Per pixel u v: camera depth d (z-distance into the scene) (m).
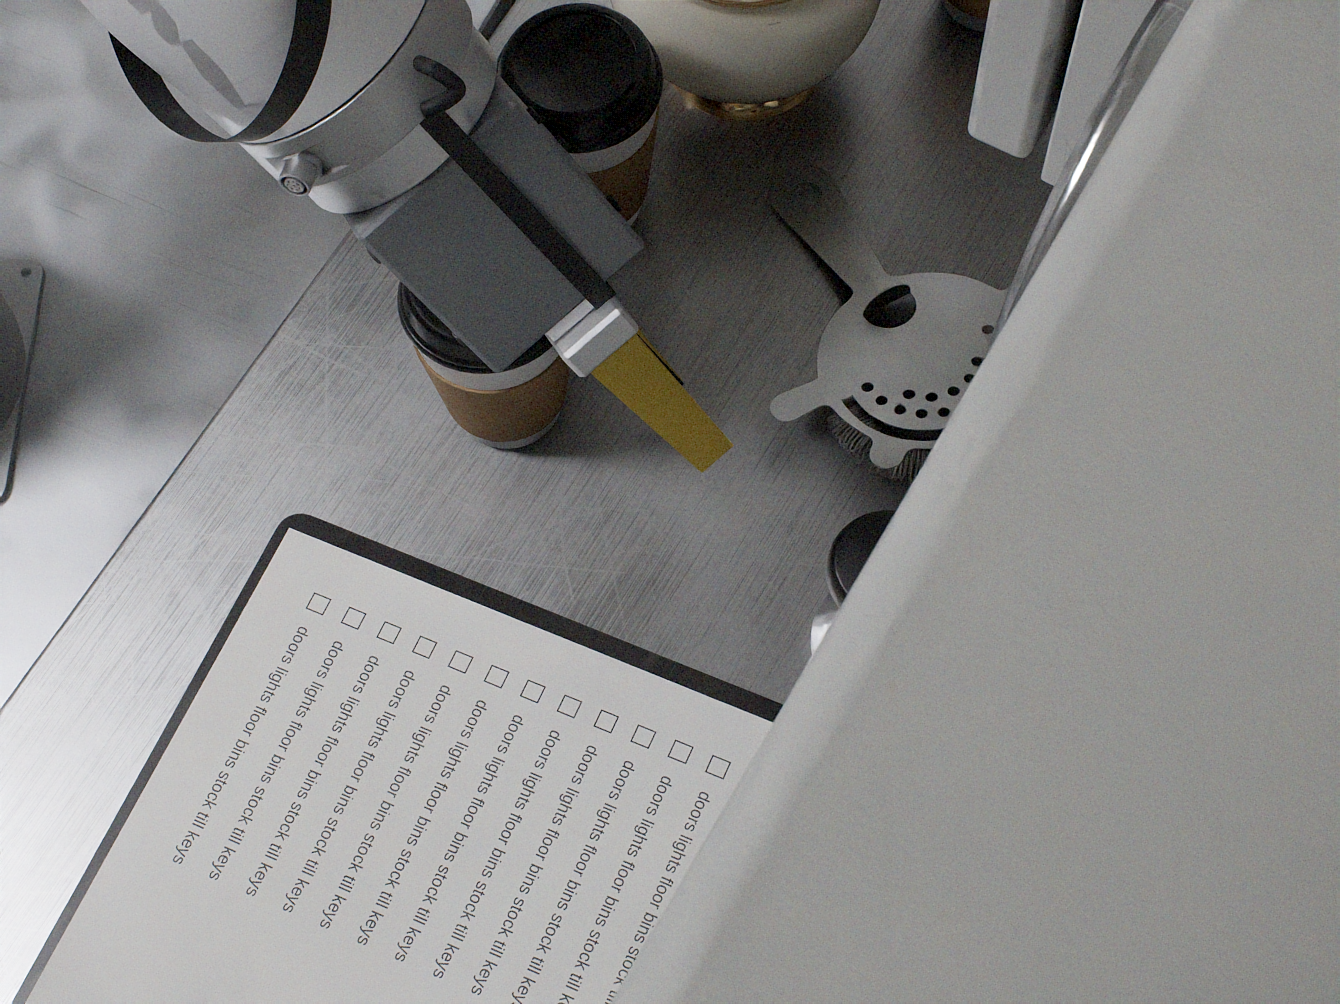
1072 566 0.187
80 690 0.873
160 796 0.849
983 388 0.196
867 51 0.989
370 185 0.644
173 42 0.604
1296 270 0.198
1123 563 0.187
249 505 0.904
